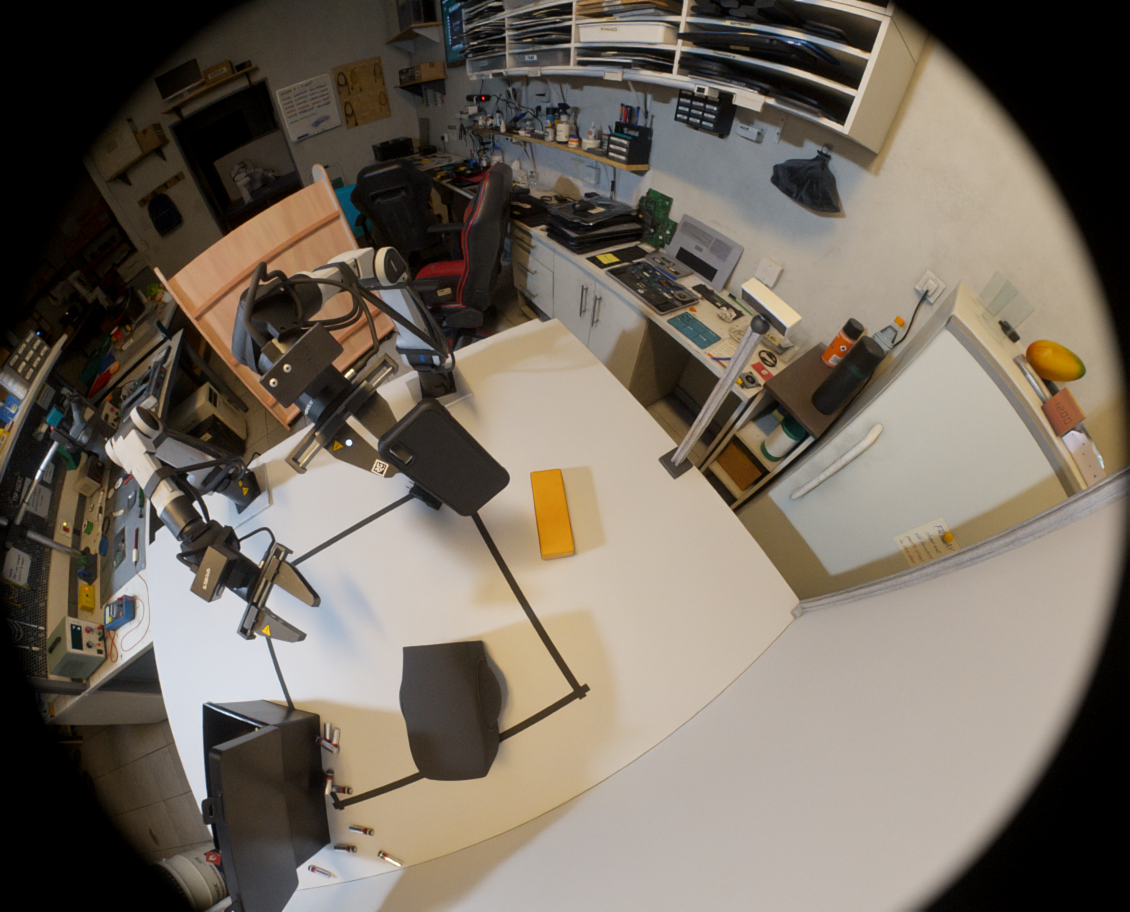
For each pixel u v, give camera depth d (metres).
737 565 0.647
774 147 0.706
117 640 0.461
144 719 0.678
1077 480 0.163
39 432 0.373
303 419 1.797
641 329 1.261
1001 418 0.263
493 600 0.609
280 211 1.107
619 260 1.298
